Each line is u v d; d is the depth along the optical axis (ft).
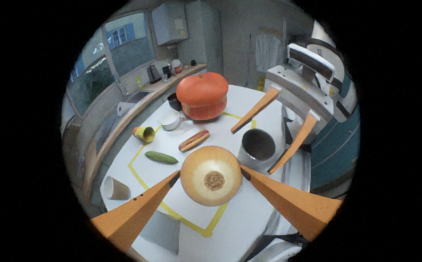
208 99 1.020
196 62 4.118
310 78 0.224
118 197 0.493
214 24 2.872
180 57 4.143
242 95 1.933
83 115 0.841
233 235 0.467
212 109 1.181
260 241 0.294
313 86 0.234
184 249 0.335
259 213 0.587
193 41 3.148
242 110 1.591
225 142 1.203
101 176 0.891
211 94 1.005
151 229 0.461
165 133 1.400
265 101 0.346
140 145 1.278
